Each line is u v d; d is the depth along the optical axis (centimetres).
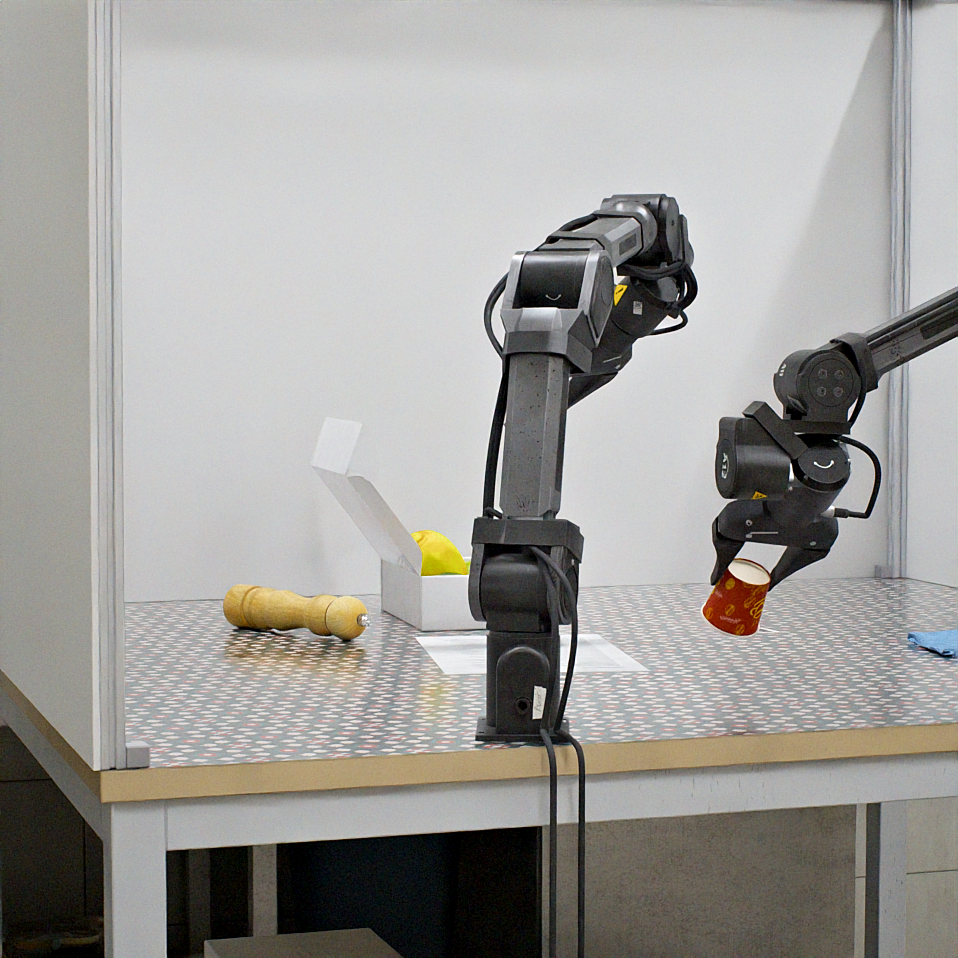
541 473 202.5
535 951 342.3
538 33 313.8
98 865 383.9
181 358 301.1
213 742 197.3
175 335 300.7
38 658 212.5
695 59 321.1
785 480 210.2
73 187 188.5
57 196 196.8
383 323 309.3
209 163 300.8
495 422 210.0
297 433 306.5
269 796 189.7
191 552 303.0
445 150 310.7
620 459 321.0
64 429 195.1
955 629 274.5
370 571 310.7
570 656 193.8
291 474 306.6
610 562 321.4
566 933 340.9
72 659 193.1
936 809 426.7
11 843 379.7
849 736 204.8
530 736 197.8
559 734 195.5
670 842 344.7
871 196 330.7
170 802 187.2
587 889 341.4
